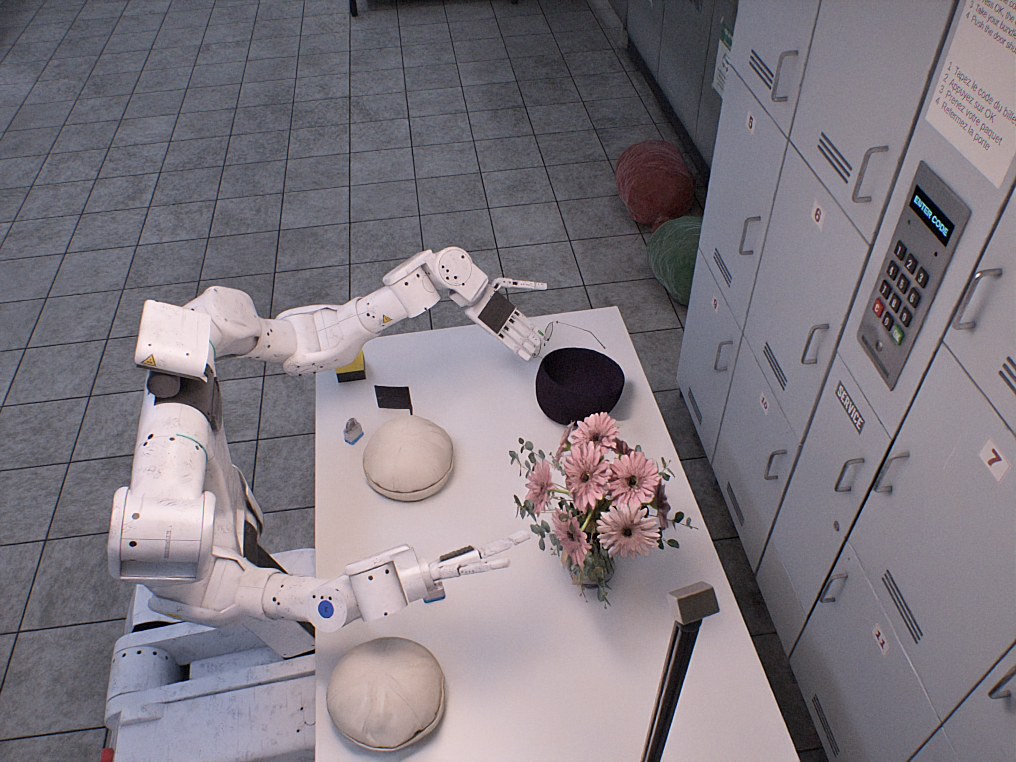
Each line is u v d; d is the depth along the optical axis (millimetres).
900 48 1303
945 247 1245
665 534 1650
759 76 1845
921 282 1313
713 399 2449
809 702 1990
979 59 1125
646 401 1910
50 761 2068
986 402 1201
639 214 3550
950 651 1368
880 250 1441
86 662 2257
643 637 1494
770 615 2192
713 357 2404
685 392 2734
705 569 1590
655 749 1074
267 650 1982
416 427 1720
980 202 1162
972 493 1259
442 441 1730
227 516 1435
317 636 1517
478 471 1781
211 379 1322
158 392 1209
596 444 1396
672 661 880
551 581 1583
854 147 1482
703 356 2497
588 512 1395
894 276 1390
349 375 1974
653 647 1480
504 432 1857
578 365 1905
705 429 2561
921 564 1426
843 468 1603
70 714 2154
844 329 1621
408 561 1301
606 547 1333
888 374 1453
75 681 2219
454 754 1358
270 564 1702
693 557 1610
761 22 1804
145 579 1196
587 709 1404
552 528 1670
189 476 1173
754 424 2143
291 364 1660
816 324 1719
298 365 1663
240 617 1376
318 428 1885
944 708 1406
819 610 1871
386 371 2011
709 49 3568
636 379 1962
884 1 1331
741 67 1946
